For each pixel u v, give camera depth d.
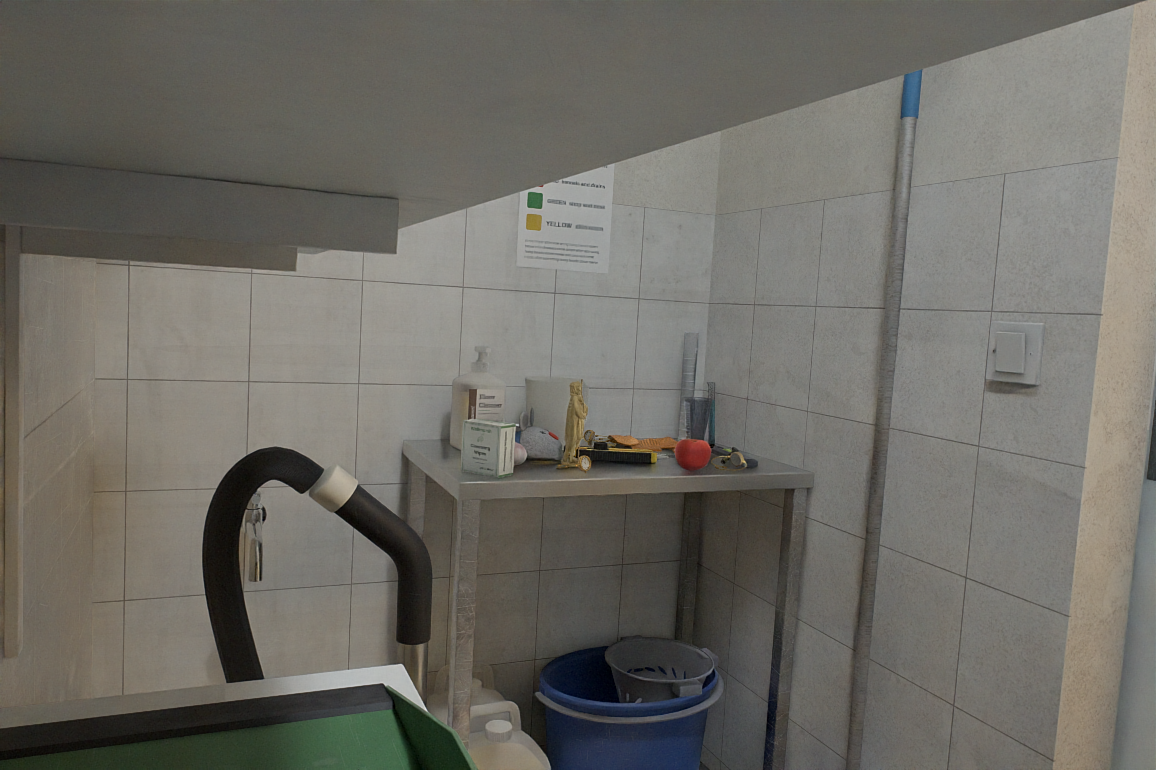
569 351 1.857
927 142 1.391
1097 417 1.133
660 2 0.142
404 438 1.733
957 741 1.313
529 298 1.809
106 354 1.509
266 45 0.180
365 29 0.165
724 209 1.931
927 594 1.372
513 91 0.206
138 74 0.211
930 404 1.374
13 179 0.373
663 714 1.632
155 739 0.465
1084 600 1.158
